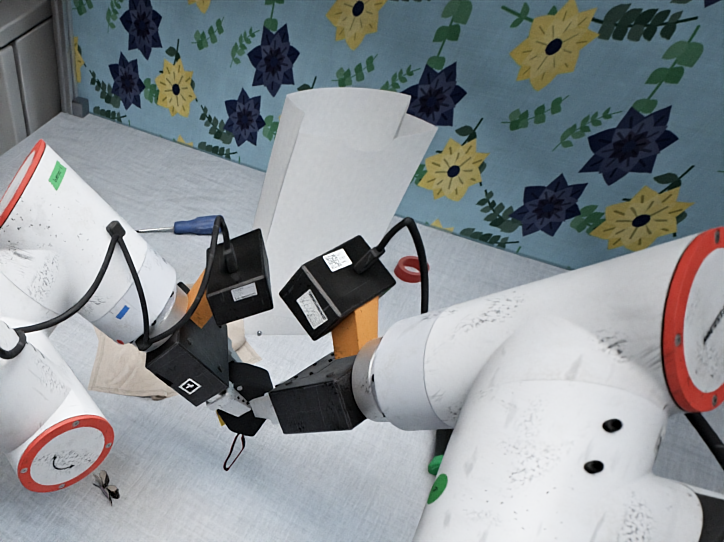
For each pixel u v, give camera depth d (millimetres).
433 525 245
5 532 619
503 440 232
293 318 737
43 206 328
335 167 543
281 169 604
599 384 219
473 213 849
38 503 637
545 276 832
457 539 229
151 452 673
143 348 414
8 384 283
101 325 404
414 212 895
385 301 809
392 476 651
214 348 443
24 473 344
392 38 748
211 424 694
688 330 210
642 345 213
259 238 378
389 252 867
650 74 649
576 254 817
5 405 290
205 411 705
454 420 301
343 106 588
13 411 298
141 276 373
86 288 369
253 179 977
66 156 1023
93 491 645
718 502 202
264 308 376
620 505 209
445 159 816
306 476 653
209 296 372
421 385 299
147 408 708
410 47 745
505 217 830
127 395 718
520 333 249
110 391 722
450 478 248
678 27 612
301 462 663
